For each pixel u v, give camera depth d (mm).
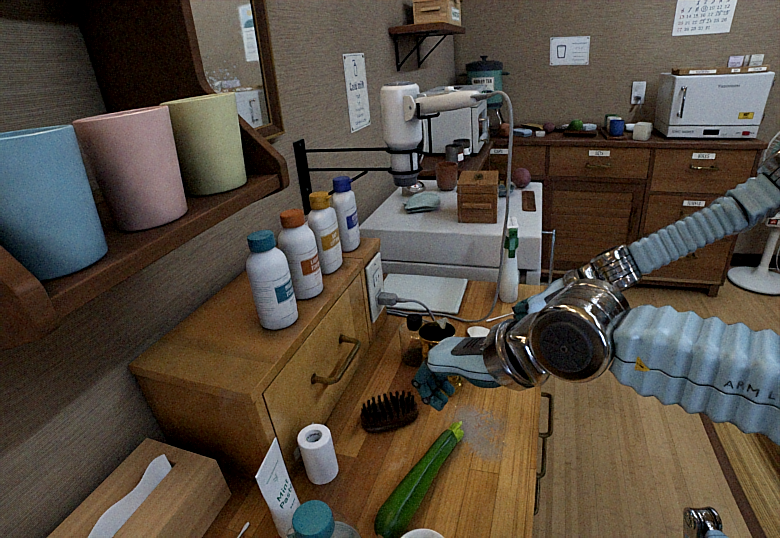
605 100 2314
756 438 1381
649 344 277
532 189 1328
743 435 1398
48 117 424
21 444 418
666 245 666
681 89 1858
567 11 2176
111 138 286
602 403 1612
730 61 1795
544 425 1549
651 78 2190
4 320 228
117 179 300
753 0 1917
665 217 2084
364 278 786
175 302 621
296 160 916
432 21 1507
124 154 294
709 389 261
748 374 243
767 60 1996
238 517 524
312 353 613
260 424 500
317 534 334
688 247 657
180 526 465
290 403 560
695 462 1325
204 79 438
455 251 1089
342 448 621
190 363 532
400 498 497
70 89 443
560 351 316
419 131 821
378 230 1130
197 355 547
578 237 2288
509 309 919
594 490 1283
